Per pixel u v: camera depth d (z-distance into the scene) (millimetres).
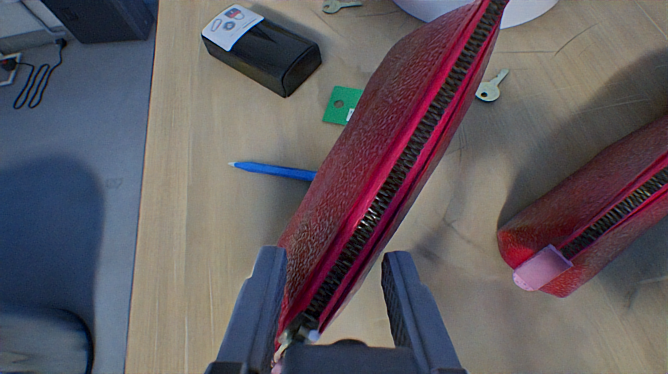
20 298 1223
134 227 1303
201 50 388
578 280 200
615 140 288
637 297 235
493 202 275
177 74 375
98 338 1134
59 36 1818
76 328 1102
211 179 311
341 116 323
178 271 276
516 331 233
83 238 1304
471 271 253
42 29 1776
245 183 305
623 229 171
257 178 307
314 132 323
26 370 887
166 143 334
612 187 179
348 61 358
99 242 1290
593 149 287
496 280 249
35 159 1499
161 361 247
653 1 353
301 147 317
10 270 1275
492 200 276
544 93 316
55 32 1786
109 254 1264
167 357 248
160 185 313
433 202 280
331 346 63
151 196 309
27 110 1637
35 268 1269
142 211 303
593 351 224
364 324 244
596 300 237
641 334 225
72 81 1695
